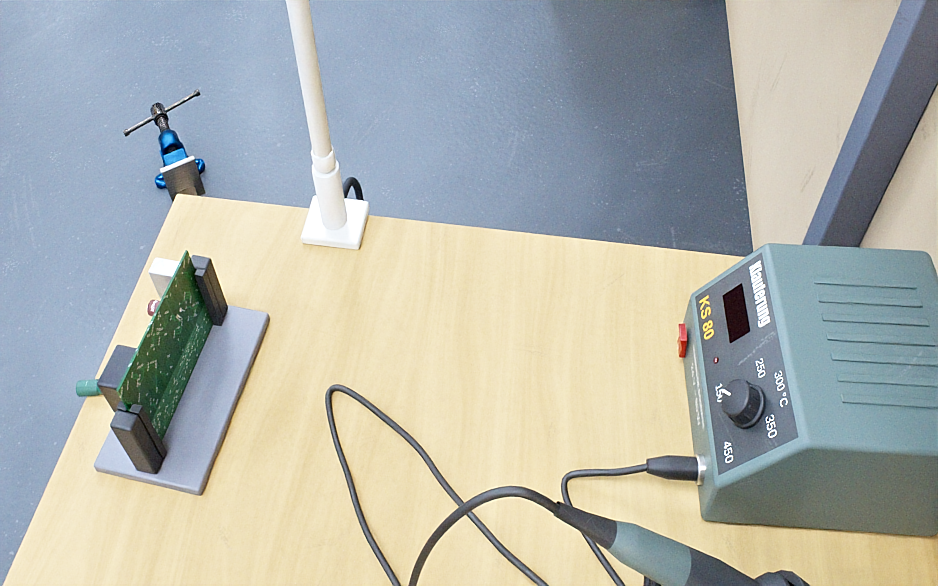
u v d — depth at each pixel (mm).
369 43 2274
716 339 518
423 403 561
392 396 565
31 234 1878
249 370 575
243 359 575
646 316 601
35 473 1529
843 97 1324
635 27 2297
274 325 601
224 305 592
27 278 1803
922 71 988
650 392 563
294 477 531
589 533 362
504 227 1868
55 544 507
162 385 530
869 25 1238
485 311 606
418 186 1949
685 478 501
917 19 944
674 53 2227
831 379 456
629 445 540
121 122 2098
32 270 1816
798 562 493
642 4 2360
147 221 1896
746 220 1869
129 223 1894
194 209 670
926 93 1009
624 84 2155
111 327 1722
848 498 469
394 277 626
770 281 499
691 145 2016
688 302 608
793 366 462
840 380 455
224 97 2149
